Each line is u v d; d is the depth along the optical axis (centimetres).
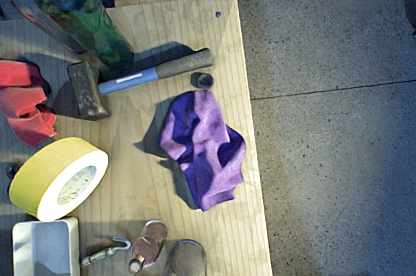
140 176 37.6
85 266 37.0
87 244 37.1
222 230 37.1
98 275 36.9
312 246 115.0
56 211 28.9
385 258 114.4
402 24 119.6
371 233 115.0
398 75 118.4
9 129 38.1
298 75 118.9
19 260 34.5
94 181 35.4
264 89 118.7
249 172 37.4
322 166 116.7
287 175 116.7
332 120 117.7
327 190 116.2
